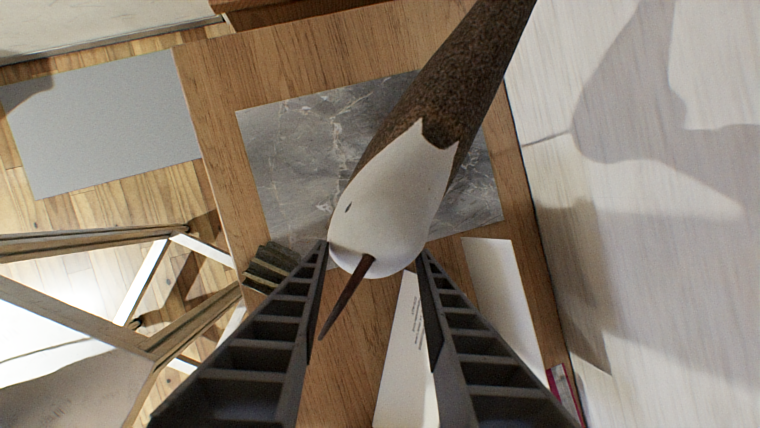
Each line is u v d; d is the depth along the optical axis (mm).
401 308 411
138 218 1188
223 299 732
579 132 334
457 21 421
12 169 1140
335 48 405
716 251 239
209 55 390
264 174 398
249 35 394
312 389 414
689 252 258
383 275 151
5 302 414
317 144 404
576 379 455
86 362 426
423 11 416
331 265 410
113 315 1188
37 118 1139
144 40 1175
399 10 413
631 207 298
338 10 499
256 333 106
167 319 1209
